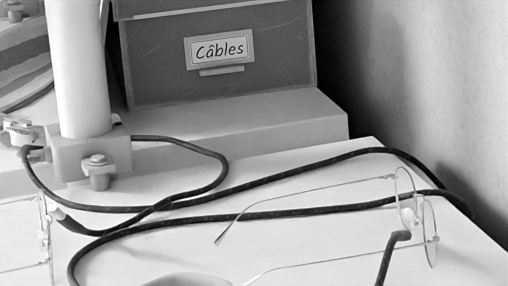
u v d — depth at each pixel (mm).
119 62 1458
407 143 1364
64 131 1250
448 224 1094
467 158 1223
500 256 1031
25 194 1302
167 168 1330
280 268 986
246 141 1344
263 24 1426
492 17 1127
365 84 1461
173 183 1226
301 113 1375
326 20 1558
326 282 1015
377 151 1243
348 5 1476
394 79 1373
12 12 1800
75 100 1234
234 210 1157
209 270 1051
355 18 1460
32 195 1227
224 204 1171
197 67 1425
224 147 1339
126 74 1416
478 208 1215
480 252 1041
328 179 1204
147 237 1119
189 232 1121
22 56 1589
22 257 1103
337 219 1121
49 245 1019
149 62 1417
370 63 1435
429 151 1310
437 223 1097
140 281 1043
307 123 1355
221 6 1409
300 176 1216
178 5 1402
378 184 1184
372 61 1428
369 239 1079
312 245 1078
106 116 1250
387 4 1360
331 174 1214
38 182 1212
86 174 1210
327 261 985
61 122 1251
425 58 1284
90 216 1170
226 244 1093
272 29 1429
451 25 1212
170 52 1418
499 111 1142
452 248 1051
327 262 1047
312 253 1064
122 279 1049
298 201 1163
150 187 1221
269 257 1064
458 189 1254
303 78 1447
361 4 1435
